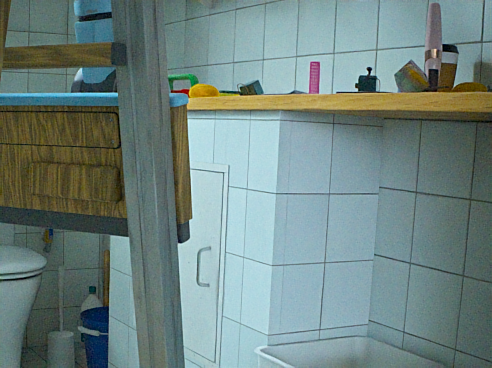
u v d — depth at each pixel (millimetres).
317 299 1725
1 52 741
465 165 1518
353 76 1794
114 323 2420
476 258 1510
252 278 1720
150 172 1001
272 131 1615
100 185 1105
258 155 1667
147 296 1077
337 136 1665
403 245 1691
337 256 1727
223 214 1805
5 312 2419
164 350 1087
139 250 1051
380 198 1746
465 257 1538
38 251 3086
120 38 957
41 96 1124
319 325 1742
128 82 973
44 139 1142
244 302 1755
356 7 1763
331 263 1723
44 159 1159
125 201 1110
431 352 1635
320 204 1678
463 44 1495
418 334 1667
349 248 1739
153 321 1080
